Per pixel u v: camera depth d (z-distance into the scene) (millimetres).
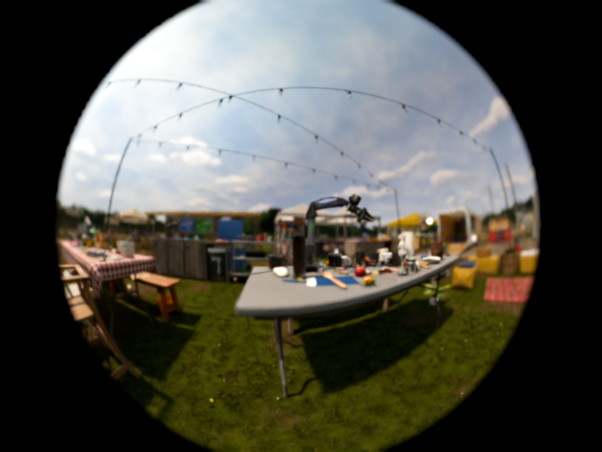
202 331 975
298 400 398
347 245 3915
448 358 304
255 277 799
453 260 734
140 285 1406
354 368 635
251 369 647
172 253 2462
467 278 1083
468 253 3237
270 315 425
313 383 543
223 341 916
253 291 564
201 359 605
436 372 264
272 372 645
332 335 1119
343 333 1130
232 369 605
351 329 1180
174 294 1176
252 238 3066
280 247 3625
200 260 2615
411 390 247
